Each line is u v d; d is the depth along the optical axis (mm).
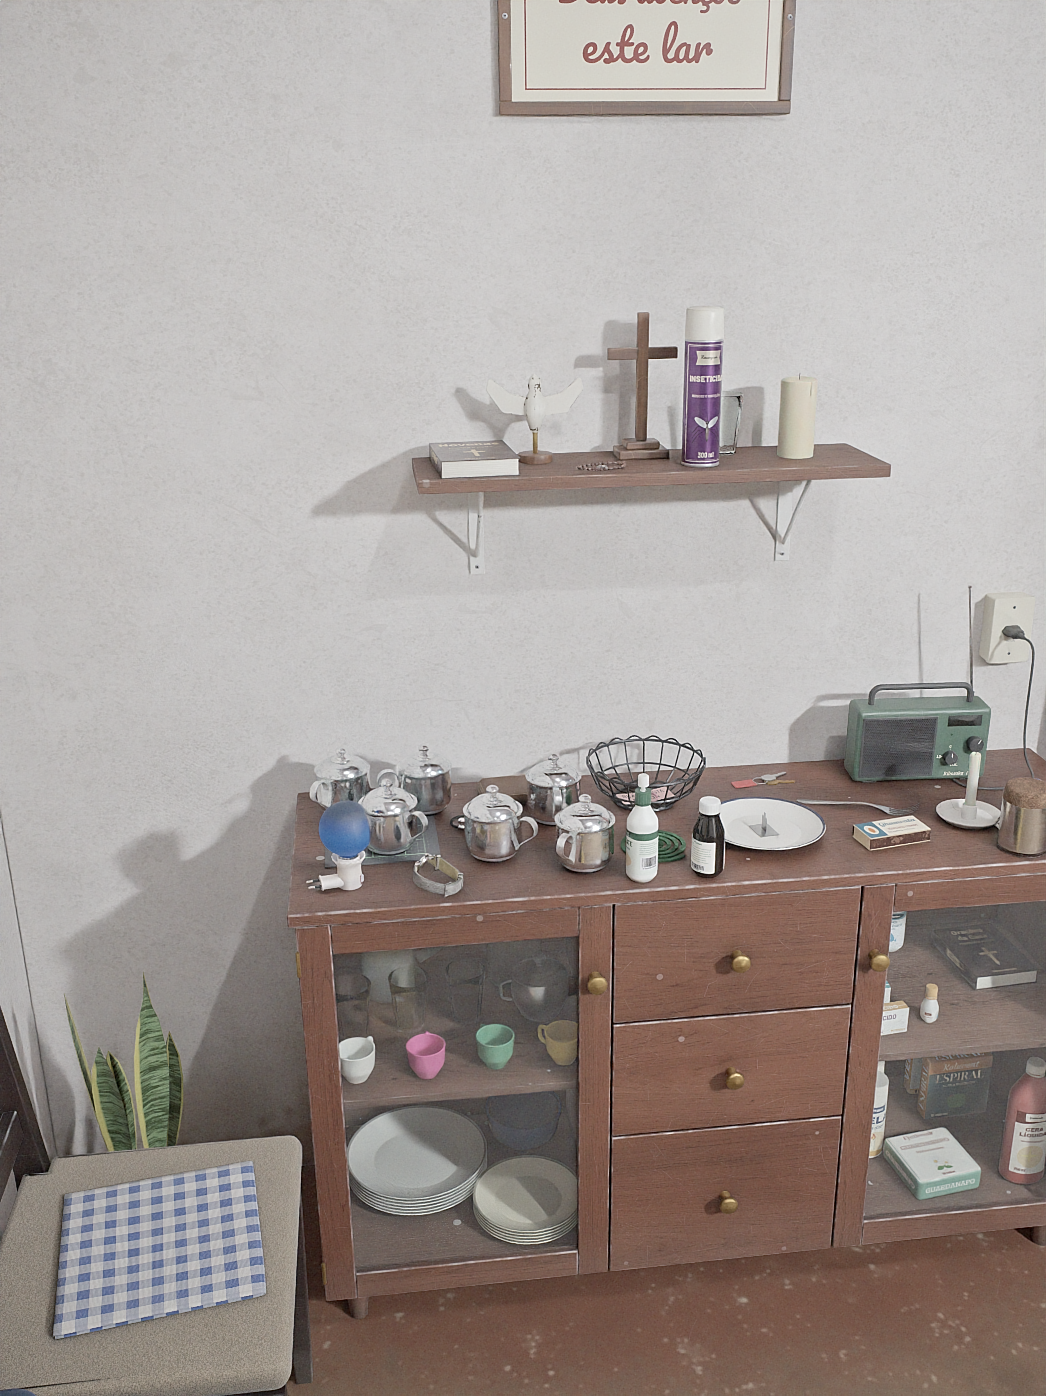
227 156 1937
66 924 2328
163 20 1866
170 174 1935
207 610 2166
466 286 2042
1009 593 2328
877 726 2232
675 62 1961
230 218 1966
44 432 2038
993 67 2029
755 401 2161
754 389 2154
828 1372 2100
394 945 1919
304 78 1914
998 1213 2245
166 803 2273
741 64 1973
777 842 2064
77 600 2133
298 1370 2079
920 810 2173
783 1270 2302
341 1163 2039
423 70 1930
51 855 2280
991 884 2013
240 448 2083
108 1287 1668
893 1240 2236
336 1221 2076
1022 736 2440
